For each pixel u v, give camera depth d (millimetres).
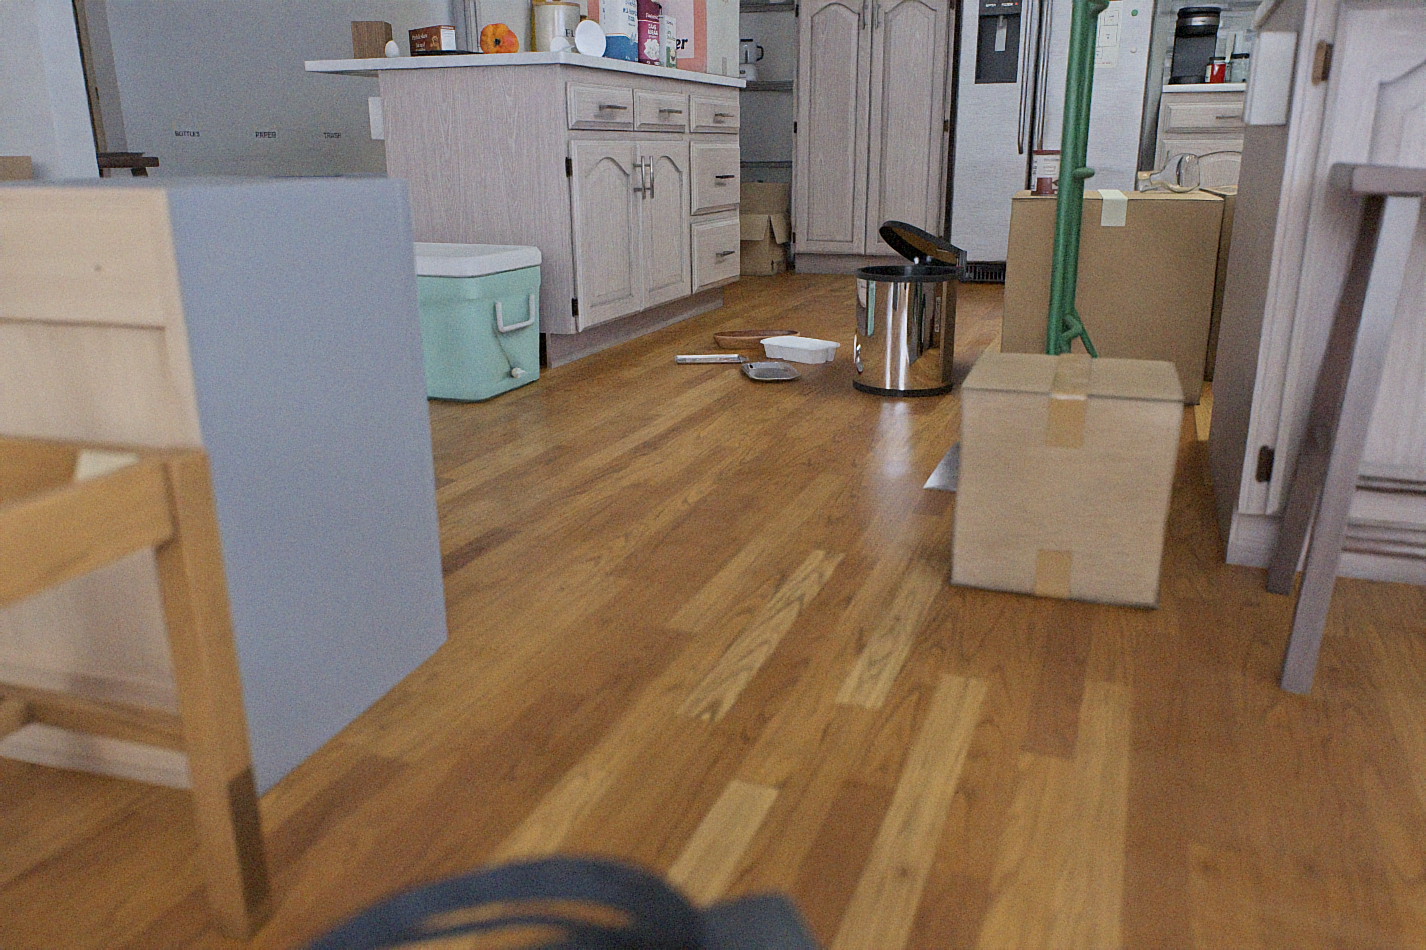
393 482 1347
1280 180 1570
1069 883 1008
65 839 1080
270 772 1161
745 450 2450
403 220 1328
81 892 1002
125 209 980
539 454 2427
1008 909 974
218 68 5142
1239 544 1763
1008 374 1672
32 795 1153
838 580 1714
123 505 784
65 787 1168
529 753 1229
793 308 4596
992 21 5062
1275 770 1188
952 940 936
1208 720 1292
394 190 1303
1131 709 1318
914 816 1110
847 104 5475
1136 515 1562
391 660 1372
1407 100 1449
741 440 2534
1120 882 1009
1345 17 1447
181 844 1071
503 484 2212
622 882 513
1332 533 1308
